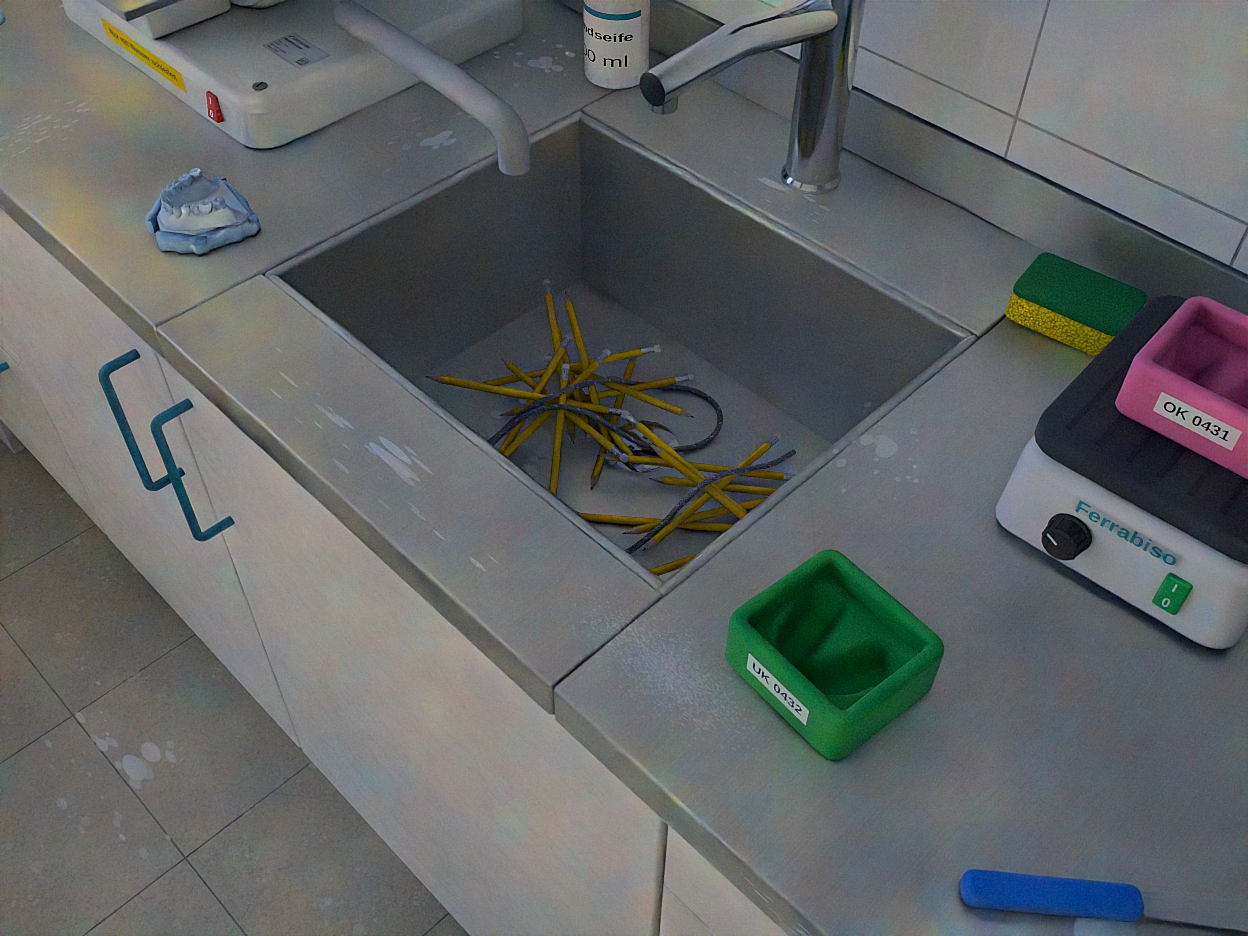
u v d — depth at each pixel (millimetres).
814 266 1039
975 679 743
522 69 1220
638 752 706
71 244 1020
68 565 1919
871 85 1074
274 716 1592
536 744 875
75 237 1027
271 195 1071
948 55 1001
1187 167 903
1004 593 787
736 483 1114
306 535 1023
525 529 818
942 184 1070
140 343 1084
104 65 1215
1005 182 1021
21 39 1248
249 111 1089
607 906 959
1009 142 1002
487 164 1113
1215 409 715
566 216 1234
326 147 1122
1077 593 788
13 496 2014
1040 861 664
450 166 1104
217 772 1681
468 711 953
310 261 1019
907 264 1016
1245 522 706
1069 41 918
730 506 1051
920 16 1000
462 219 1125
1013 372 929
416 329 1162
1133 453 741
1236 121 859
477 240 1156
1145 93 896
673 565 973
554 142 1160
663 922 879
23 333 1452
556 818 934
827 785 694
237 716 1740
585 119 1165
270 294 980
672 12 1198
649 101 878
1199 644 762
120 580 1900
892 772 700
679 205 1126
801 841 670
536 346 1237
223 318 959
